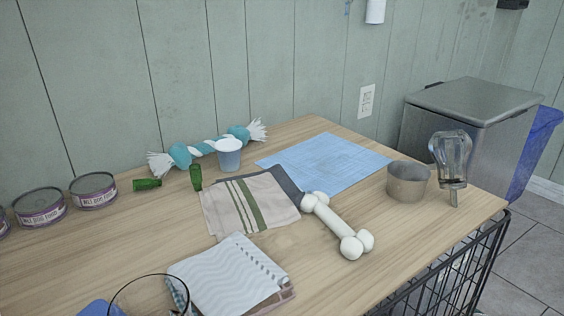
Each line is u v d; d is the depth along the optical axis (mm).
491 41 1633
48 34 681
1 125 696
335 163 859
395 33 1239
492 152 1240
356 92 1247
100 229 669
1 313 516
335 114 1230
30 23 658
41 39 677
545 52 1670
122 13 738
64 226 677
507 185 1473
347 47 1137
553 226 1653
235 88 963
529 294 1335
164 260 600
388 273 571
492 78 1783
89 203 710
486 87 1381
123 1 730
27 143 734
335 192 757
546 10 1618
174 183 797
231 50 911
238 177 798
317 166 848
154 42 797
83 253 616
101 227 674
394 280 559
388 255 604
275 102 1060
